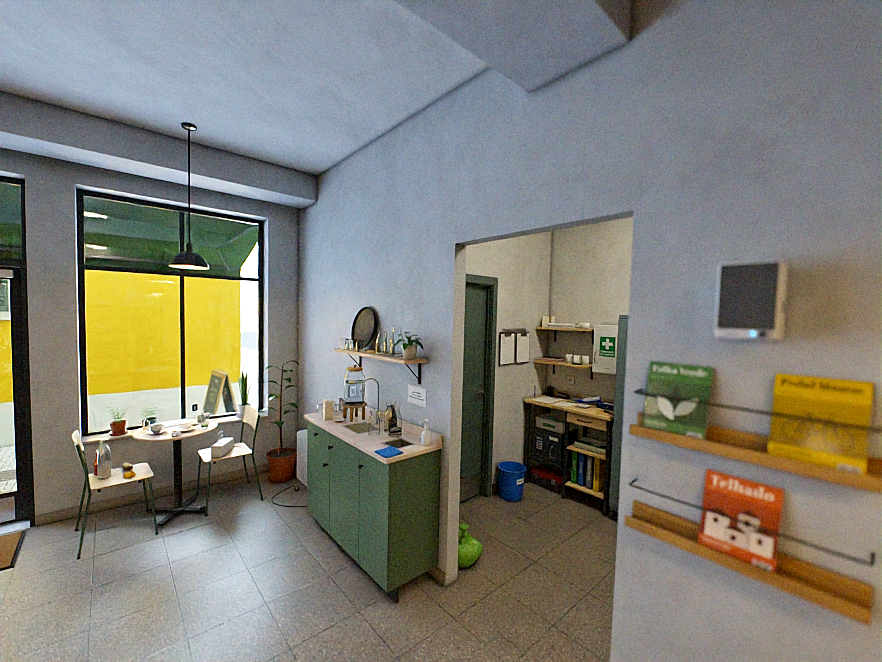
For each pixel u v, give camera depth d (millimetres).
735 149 1281
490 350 3605
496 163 2073
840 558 1104
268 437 4126
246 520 3144
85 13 1763
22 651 1869
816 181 1133
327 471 2815
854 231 1075
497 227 2075
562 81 1765
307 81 2270
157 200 3438
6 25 1841
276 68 2153
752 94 1243
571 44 1555
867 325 1059
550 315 4218
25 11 1752
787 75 1177
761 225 1233
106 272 5172
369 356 2726
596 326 3654
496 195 2077
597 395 3823
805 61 1145
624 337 3159
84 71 2202
